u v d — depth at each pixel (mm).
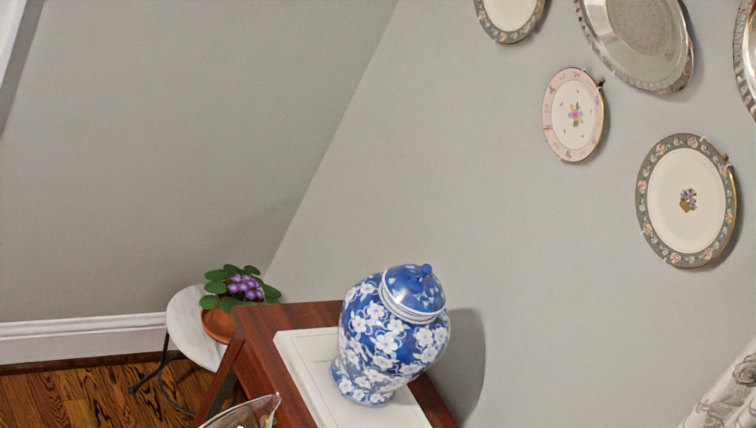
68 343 3126
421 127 2796
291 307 2688
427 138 2781
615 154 2358
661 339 2280
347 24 2833
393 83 2873
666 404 2273
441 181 2745
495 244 2614
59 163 2750
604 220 2381
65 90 2626
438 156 2752
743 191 2142
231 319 2962
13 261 2887
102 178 2831
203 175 2958
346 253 3020
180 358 3323
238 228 3133
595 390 2404
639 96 2313
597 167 2393
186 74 2732
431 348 2421
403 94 2845
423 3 2787
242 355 2633
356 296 2439
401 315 2410
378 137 2918
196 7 2624
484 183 2638
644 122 2304
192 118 2824
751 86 2108
